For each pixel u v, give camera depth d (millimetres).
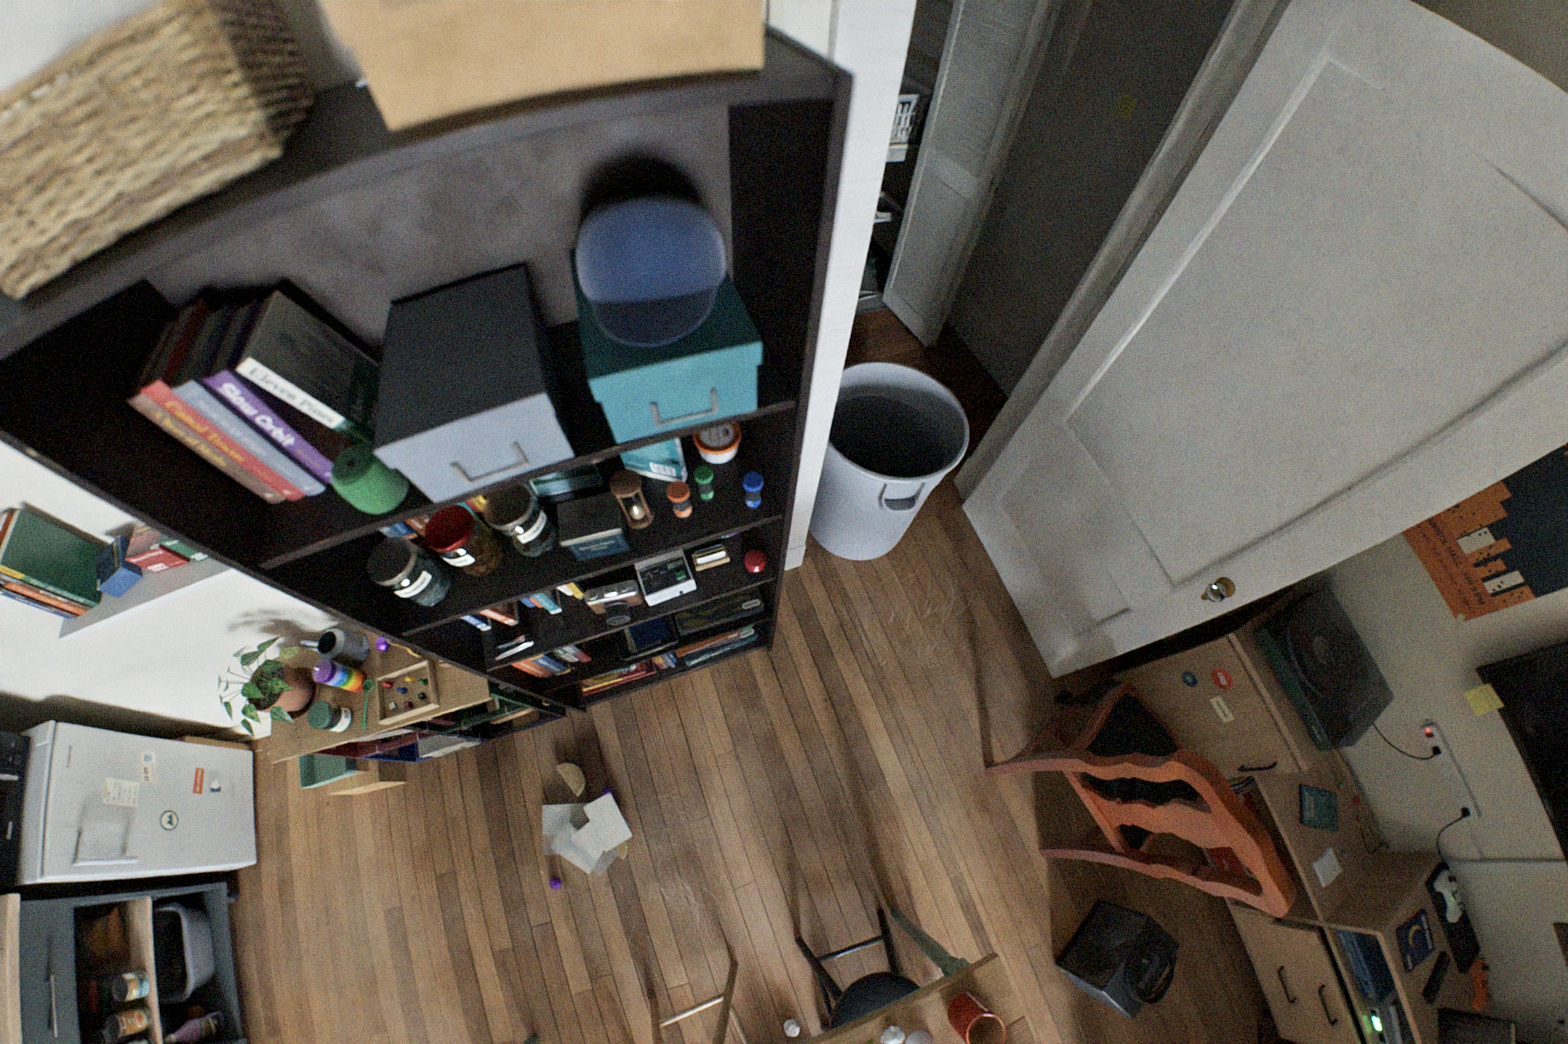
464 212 514
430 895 1459
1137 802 1066
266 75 228
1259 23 579
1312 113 570
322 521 540
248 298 470
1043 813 1652
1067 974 1352
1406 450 614
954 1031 811
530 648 1121
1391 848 1077
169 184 215
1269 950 1195
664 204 467
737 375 565
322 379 495
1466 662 853
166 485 394
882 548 2023
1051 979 1381
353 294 534
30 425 250
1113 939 1281
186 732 1437
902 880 1557
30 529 511
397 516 548
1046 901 1507
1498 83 295
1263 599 1491
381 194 454
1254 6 574
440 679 1184
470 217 522
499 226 547
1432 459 568
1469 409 497
